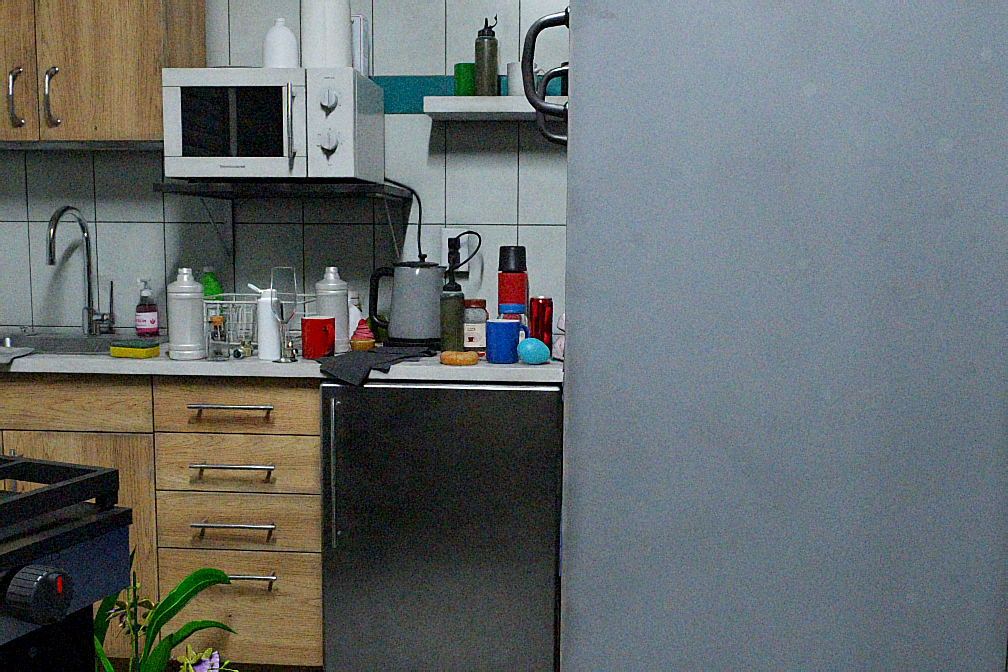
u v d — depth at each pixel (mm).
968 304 887
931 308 890
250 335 2505
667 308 909
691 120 889
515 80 2517
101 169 2753
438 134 2669
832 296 896
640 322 912
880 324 895
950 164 875
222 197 2649
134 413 2286
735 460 918
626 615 943
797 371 905
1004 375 891
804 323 900
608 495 932
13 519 815
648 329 912
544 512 2193
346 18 2351
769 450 915
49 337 2691
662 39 883
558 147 2647
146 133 2445
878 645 926
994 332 888
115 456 2301
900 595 920
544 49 2623
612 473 929
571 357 920
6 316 2820
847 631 927
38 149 2728
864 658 929
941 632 920
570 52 891
